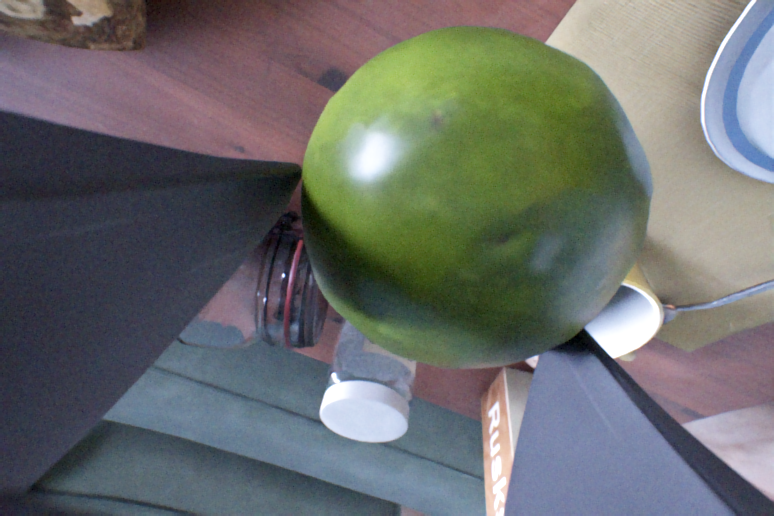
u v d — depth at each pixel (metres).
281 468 0.651
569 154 0.062
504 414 0.418
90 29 0.209
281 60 0.269
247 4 0.251
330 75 0.271
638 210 0.069
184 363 0.498
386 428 0.350
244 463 0.632
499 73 0.063
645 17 0.231
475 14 0.239
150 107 0.303
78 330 0.051
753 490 0.059
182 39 0.270
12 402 0.050
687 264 0.330
